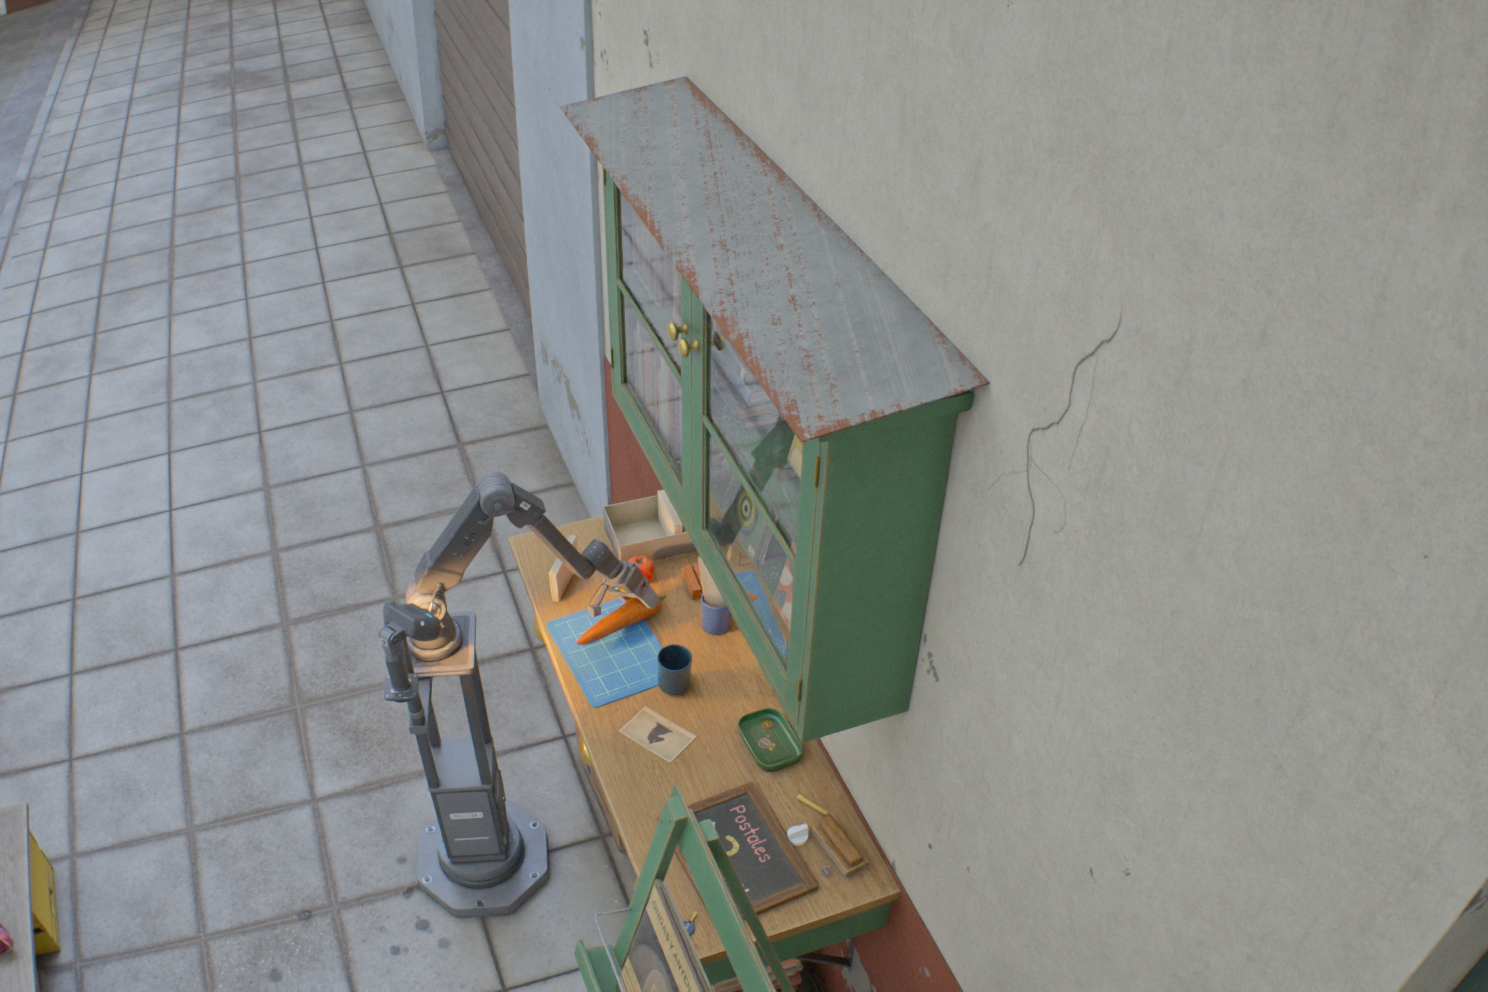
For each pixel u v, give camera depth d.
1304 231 1.039
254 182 6.907
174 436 4.961
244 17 9.598
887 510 1.834
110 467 4.794
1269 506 1.175
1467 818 0.972
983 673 1.870
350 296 5.845
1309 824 1.198
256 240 6.324
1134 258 1.294
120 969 3.060
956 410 1.713
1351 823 1.133
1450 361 0.908
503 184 5.612
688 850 1.717
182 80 8.413
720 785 2.595
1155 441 1.336
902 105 1.701
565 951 3.213
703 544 2.437
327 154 7.193
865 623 1.979
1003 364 1.615
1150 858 1.514
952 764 2.050
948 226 1.665
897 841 2.372
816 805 2.545
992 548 1.758
